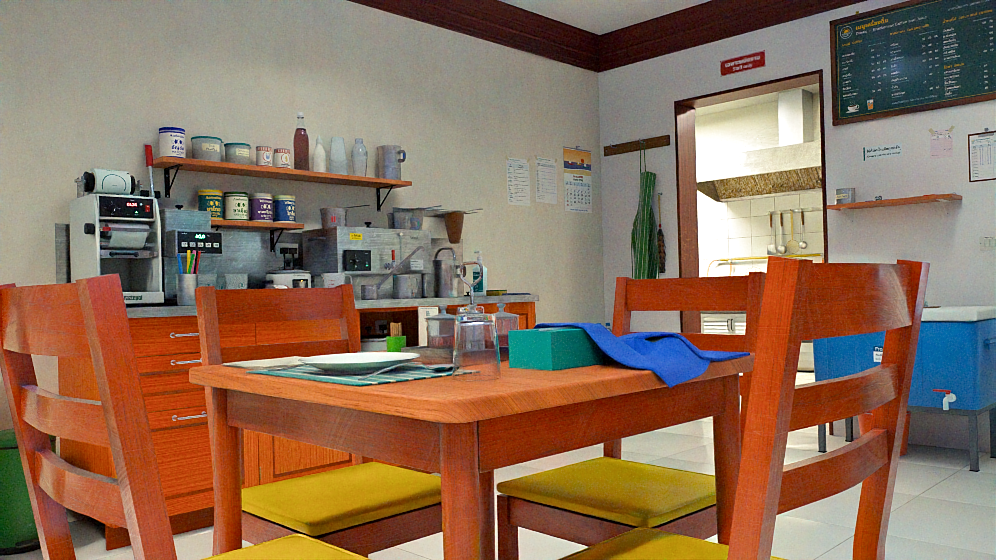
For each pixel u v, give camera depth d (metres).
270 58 3.820
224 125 3.646
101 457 2.794
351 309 2.037
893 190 4.266
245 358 1.828
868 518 1.094
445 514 0.961
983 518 2.874
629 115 5.475
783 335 0.790
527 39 5.113
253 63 3.756
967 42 4.000
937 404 3.661
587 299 5.513
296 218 3.900
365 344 3.713
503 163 4.949
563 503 1.587
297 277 3.561
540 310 5.162
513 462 1.026
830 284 0.849
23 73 3.066
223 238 3.625
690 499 1.561
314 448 3.297
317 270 3.767
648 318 5.388
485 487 1.859
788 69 4.669
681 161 5.222
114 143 3.300
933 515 2.927
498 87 4.933
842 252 4.462
